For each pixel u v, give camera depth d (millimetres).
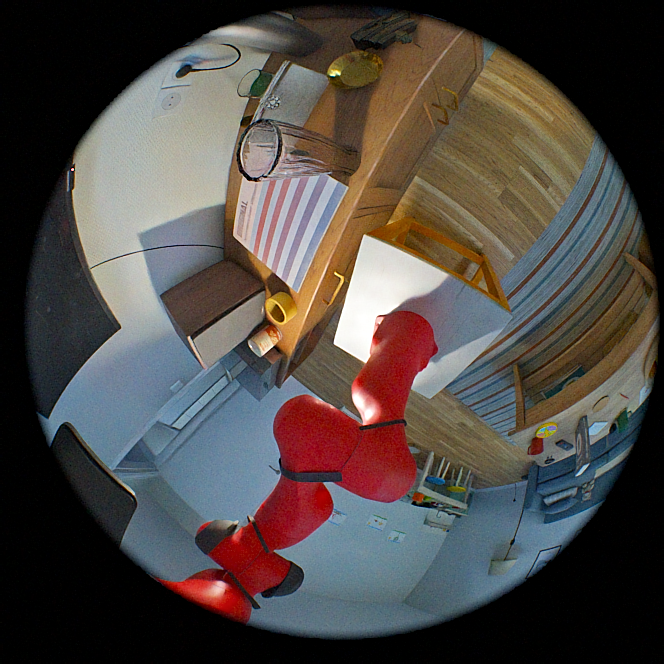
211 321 460
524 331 716
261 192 403
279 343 773
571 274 434
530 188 399
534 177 357
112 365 374
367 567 1056
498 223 575
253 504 1234
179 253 493
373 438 254
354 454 229
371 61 115
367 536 1424
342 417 274
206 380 3648
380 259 428
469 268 756
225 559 99
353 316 565
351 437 246
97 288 206
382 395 307
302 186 348
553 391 579
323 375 1921
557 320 569
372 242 414
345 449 232
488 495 1622
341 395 1973
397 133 237
